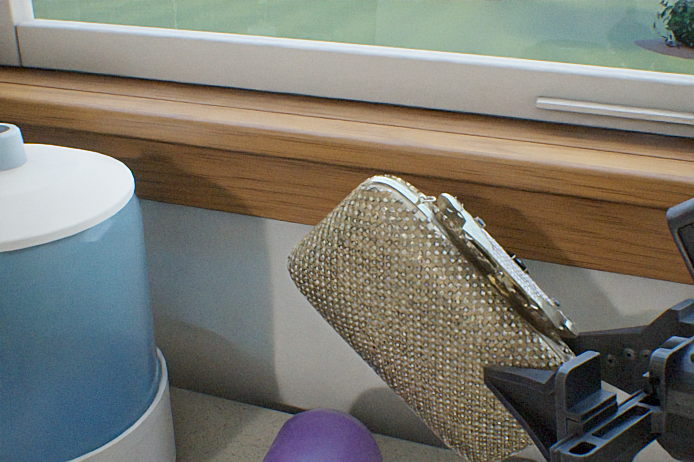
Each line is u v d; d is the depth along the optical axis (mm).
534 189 460
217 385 680
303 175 539
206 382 683
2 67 652
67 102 544
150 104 545
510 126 521
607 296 522
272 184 550
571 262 505
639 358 373
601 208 481
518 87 521
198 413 629
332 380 635
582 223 490
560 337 405
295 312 614
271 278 607
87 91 581
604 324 533
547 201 491
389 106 562
